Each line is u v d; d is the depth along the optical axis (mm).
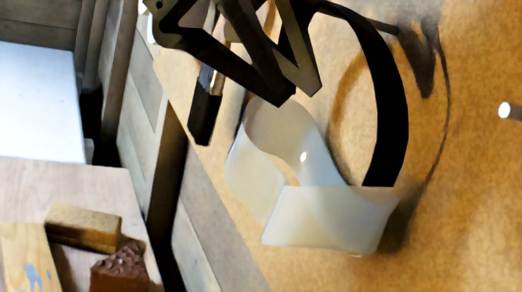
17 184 1072
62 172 1168
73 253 915
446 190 341
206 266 892
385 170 339
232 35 407
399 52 409
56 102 1648
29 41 2415
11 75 1755
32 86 1716
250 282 735
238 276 773
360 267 405
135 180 1449
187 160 1062
